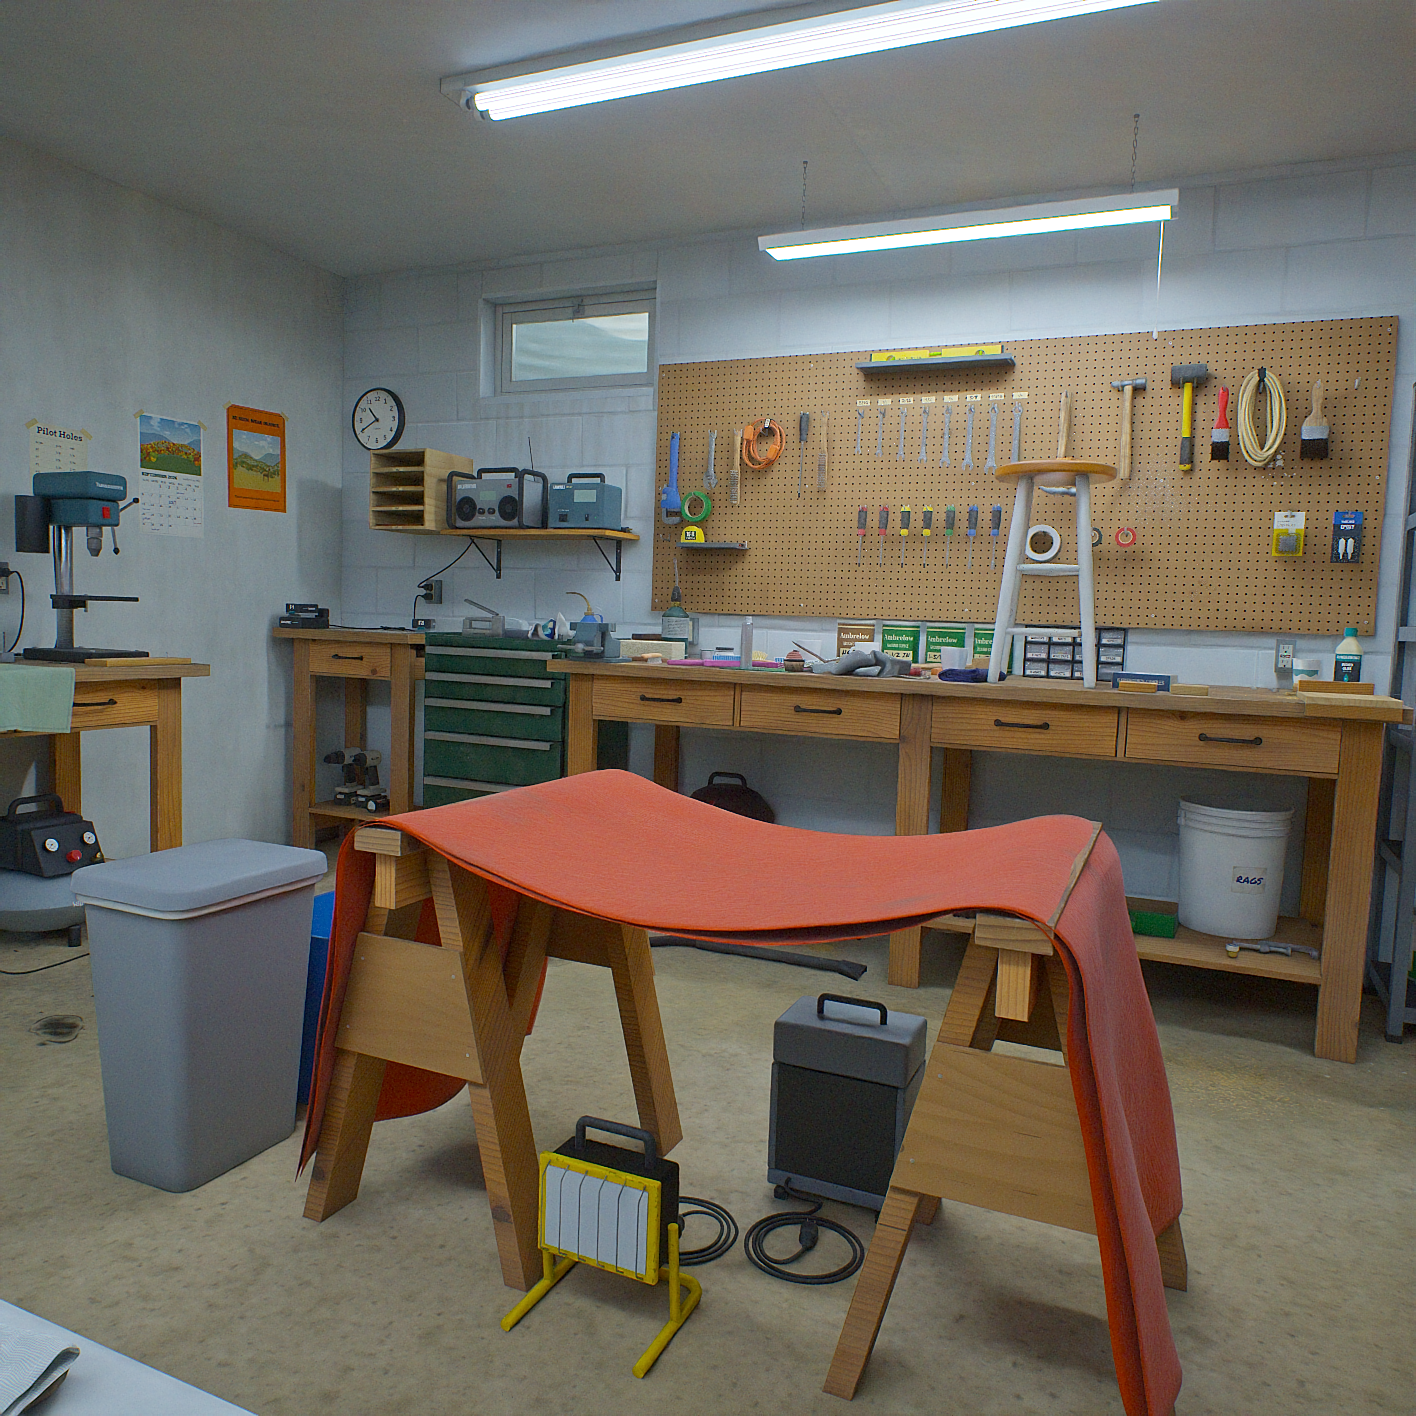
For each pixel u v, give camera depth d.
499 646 3.931
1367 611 3.202
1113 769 3.540
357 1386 1.464
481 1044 1.690
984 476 3.631
